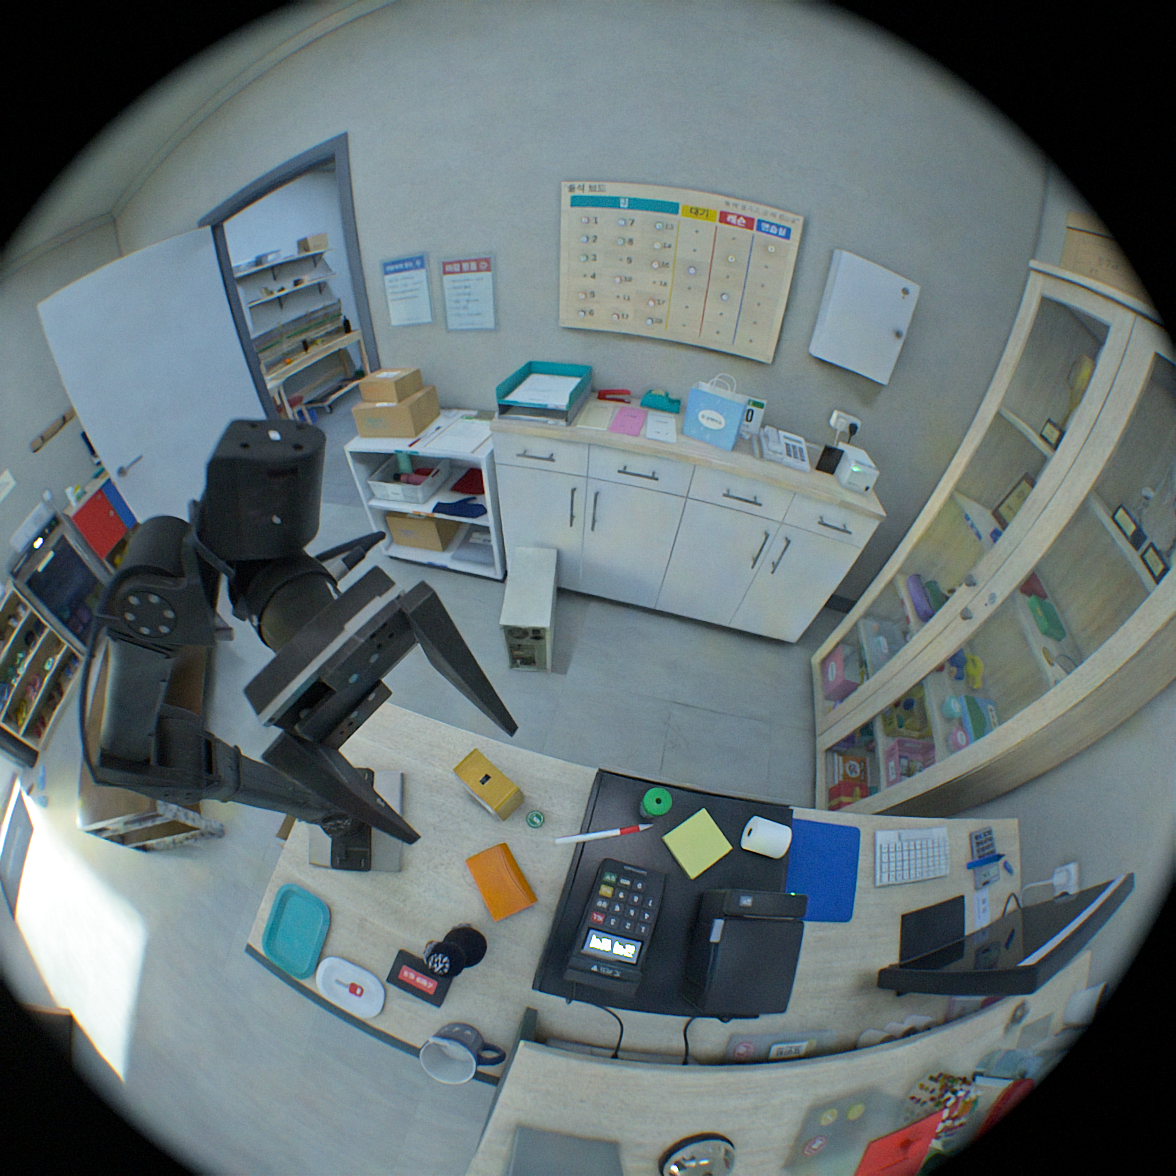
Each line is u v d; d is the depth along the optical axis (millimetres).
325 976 391
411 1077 632
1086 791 283
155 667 171
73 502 1159
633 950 364
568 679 1620
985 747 507
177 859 961
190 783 245
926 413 965
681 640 1744
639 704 1552
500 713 220
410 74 397
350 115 516
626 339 1219
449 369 1479
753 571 1413
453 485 1756
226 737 1355
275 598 180
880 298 709
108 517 1456
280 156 607
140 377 948
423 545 1950
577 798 627
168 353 1043
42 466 919
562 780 646
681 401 1351
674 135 569
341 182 775
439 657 204
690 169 658
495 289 1157
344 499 2411
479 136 656
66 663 1343
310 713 172
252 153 544
